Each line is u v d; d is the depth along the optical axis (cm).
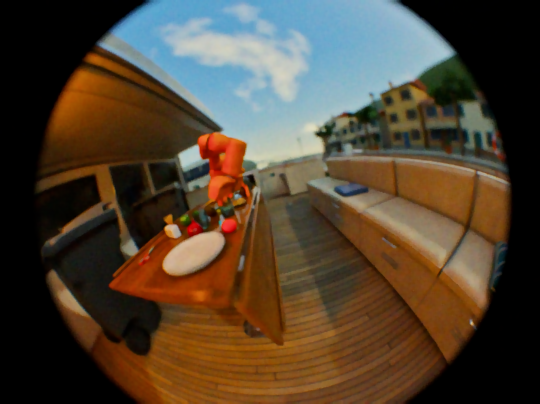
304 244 149.4
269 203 336.6
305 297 85.4
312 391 20.2
